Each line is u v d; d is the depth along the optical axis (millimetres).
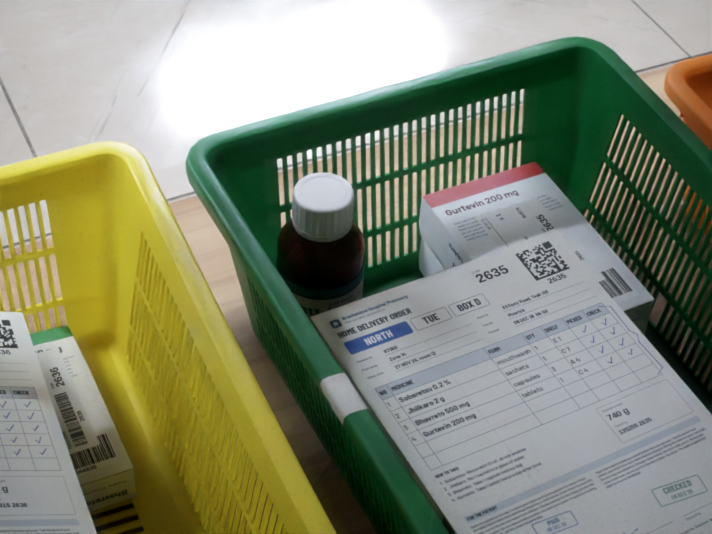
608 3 1360
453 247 769
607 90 797
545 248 757
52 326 789
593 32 1323
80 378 726
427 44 1293
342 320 715
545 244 759
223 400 631
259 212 760
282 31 1296
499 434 669
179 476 708
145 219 696
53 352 737
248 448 611
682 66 826
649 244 789
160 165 1157
